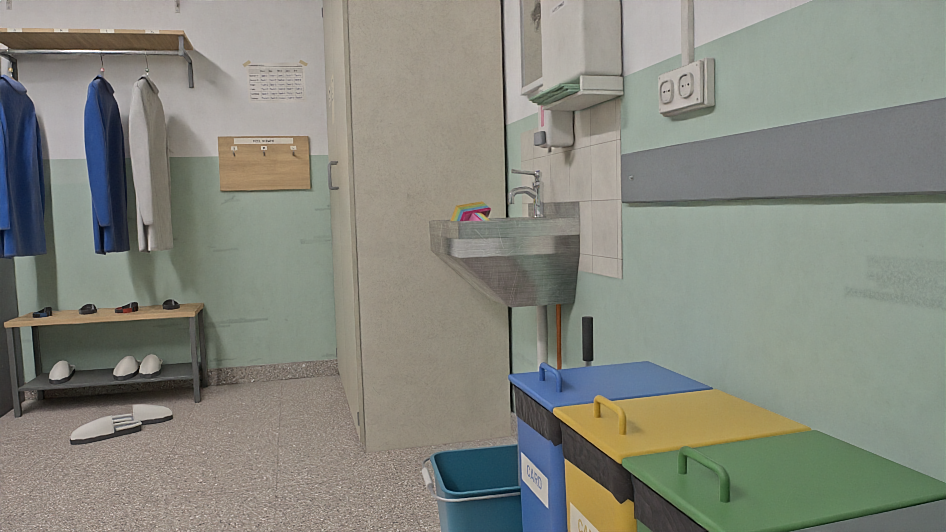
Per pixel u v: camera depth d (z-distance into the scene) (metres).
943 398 0.848
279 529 1.884
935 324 0.856
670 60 1.436
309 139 3.575
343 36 2.357
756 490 0.802
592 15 1.603
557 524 1.227
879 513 0.727
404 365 2.496
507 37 2.483
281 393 3.341
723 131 1.273
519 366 2.535
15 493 2.151
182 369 3.322
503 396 2.603
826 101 1.019
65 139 3.277
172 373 3.240
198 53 3.404
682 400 1.187
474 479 1.789
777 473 0.850
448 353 2.535
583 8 1.597
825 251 1.038
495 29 2.490
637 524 0.911
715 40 1.280
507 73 2.504
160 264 3.432
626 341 1.697
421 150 2.454
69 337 3.347
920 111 0.840
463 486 1.784
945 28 0.818
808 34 1.046
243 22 3.447
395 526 1.889
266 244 3.559
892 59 0.898
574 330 2.015
